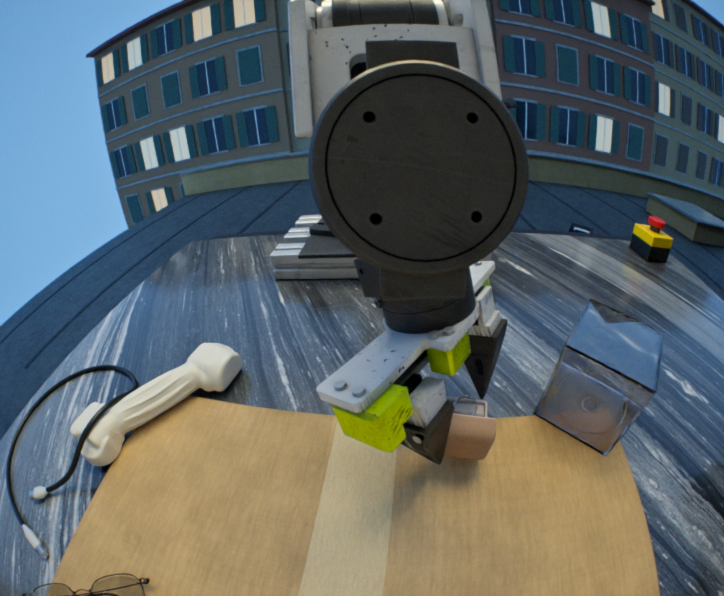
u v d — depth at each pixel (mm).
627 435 175
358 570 136
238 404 257
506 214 73
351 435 137
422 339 153
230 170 5355
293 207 3794
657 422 172
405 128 68
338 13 104
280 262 435
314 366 298
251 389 276
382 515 167
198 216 4052
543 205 3408
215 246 598
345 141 70
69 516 143
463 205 73
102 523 145
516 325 319
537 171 4583
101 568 113
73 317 2014
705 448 125
